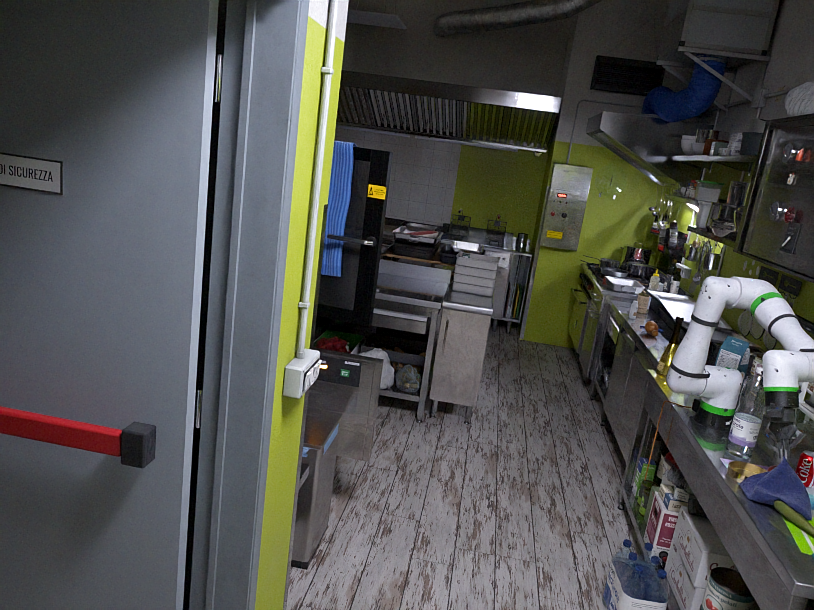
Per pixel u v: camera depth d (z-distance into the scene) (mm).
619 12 5957
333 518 3132
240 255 1484
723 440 2595
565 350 6581
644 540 3044
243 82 1386
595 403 5186
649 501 3199
